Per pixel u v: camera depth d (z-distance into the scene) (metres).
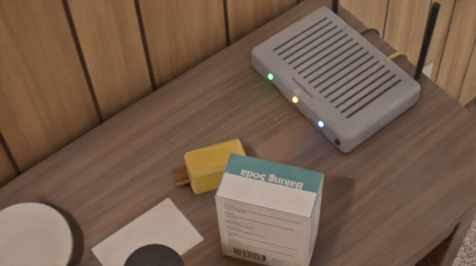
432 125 0.840
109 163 0.828
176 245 0.765
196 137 0.844
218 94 0.878
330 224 0.773
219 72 0.897
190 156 0.781
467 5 1.337
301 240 0.682
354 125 0.803
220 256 0.757
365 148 0.826
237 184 0.667
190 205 0.793
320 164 0.816
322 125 0.821
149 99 0.878
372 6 1.111
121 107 0.884
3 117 0.763
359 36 0.878
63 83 0.791
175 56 0.887
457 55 1.464
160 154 0.832
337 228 0.770
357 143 0.815
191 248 0.763
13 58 0.719
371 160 0.816
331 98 0.825
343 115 0.811
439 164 0.809
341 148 0.813
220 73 0.896
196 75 0.896
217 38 0.917
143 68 0.863
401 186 0.795
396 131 0.837
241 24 0.929
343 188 0.797
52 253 0.756
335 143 0.812
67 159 0.833
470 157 0.813
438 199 0.784
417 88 0.831
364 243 0.758
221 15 0.891
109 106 0.868
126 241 0.770
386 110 0.815
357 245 0.757
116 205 0.796
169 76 0.905
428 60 1.384
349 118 0.808
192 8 0.848
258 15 0.940
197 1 0.845
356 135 0.801
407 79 0.837
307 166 0.815
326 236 0.765
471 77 1.603
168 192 0.803
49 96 0.789
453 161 0.811
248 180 0.669
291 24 0.939
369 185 0.798
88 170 0.824
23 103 0.770
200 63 0.908
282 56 0.863
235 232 0.707
